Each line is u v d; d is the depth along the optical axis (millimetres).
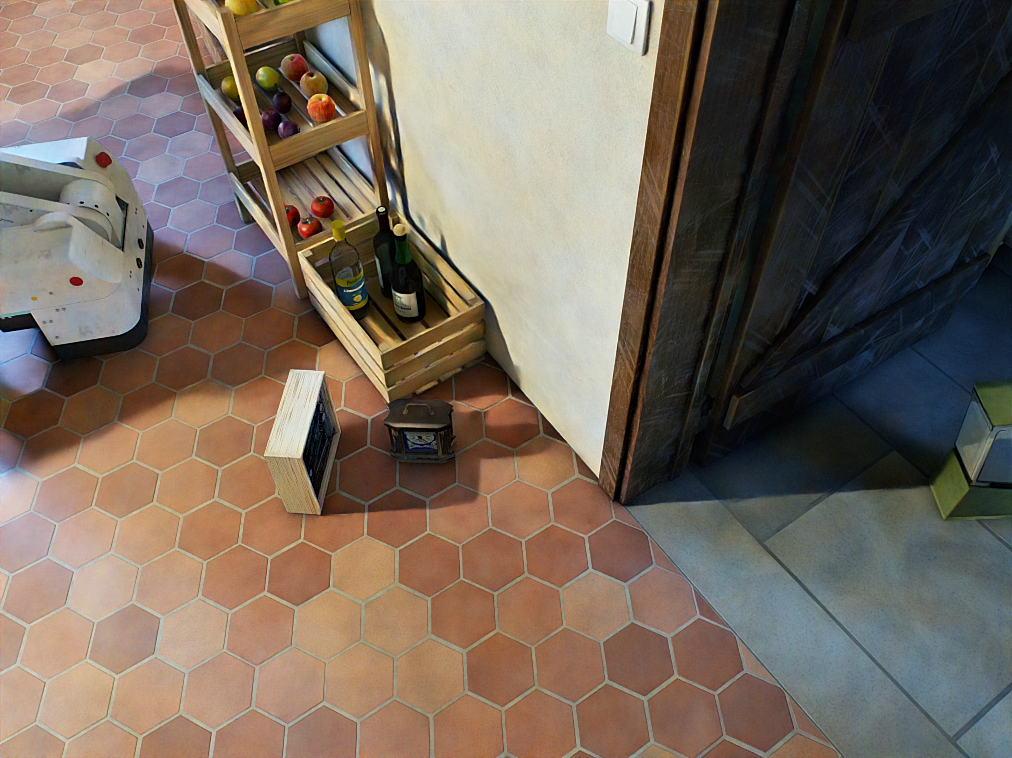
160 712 1724
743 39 1137
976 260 2101
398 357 2073
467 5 1582
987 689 1740
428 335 2086
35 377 2278
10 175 2158
